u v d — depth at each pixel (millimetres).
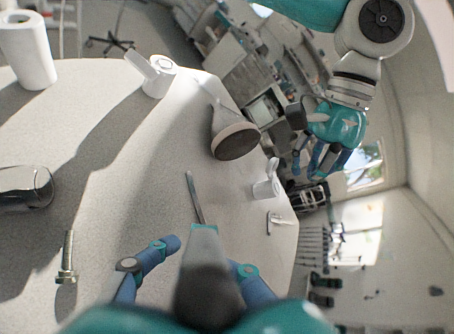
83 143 84
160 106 174
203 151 218
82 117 85
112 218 90
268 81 1419
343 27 55
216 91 325
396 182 1347
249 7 1259
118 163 110
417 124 729
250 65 1410
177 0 1520
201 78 291
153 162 144
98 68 101
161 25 1295
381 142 1341
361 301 646
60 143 64
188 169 183
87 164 84
